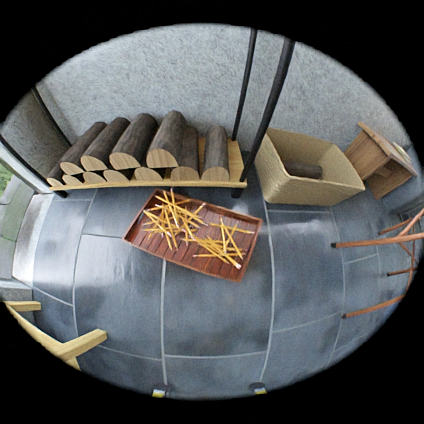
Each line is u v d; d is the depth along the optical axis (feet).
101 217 1.983
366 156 1.490
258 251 1.803
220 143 1.723
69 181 1.680
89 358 0.856
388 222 1.991
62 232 1.838
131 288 1.550
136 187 2.232
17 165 1.207
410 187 1.278
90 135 1.542
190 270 1.690
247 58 0.826
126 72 1.058
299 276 1.626
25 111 0.831
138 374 0.845
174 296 1.533
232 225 1.933
